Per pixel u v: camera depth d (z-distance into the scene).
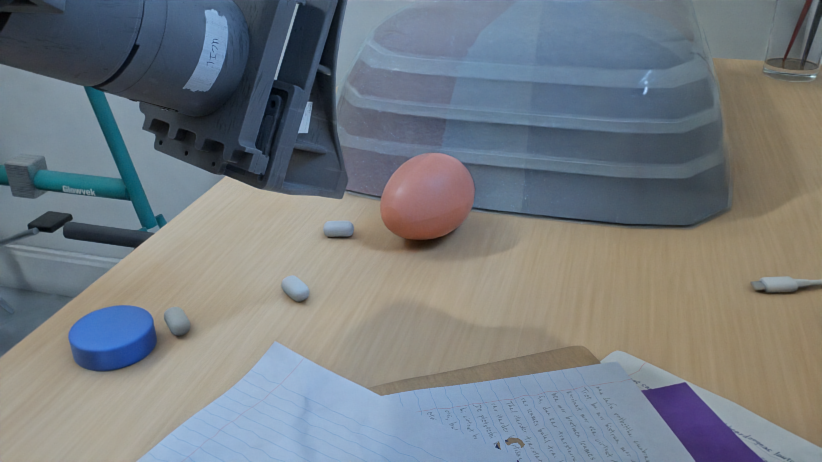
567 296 0.483
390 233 0.560
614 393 0.390
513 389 0.395
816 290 0.488
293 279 0.481
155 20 0.300
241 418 0.376
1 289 2.221
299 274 0.508
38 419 0.383
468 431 0.366
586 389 0.394
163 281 0.501
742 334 0.445
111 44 0.290
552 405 0.383
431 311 0.468
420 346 0.436
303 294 0.474
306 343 0.439
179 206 1.959
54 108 1.927
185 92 0.329
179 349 0.435
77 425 0.379
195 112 0.348
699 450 0.358
